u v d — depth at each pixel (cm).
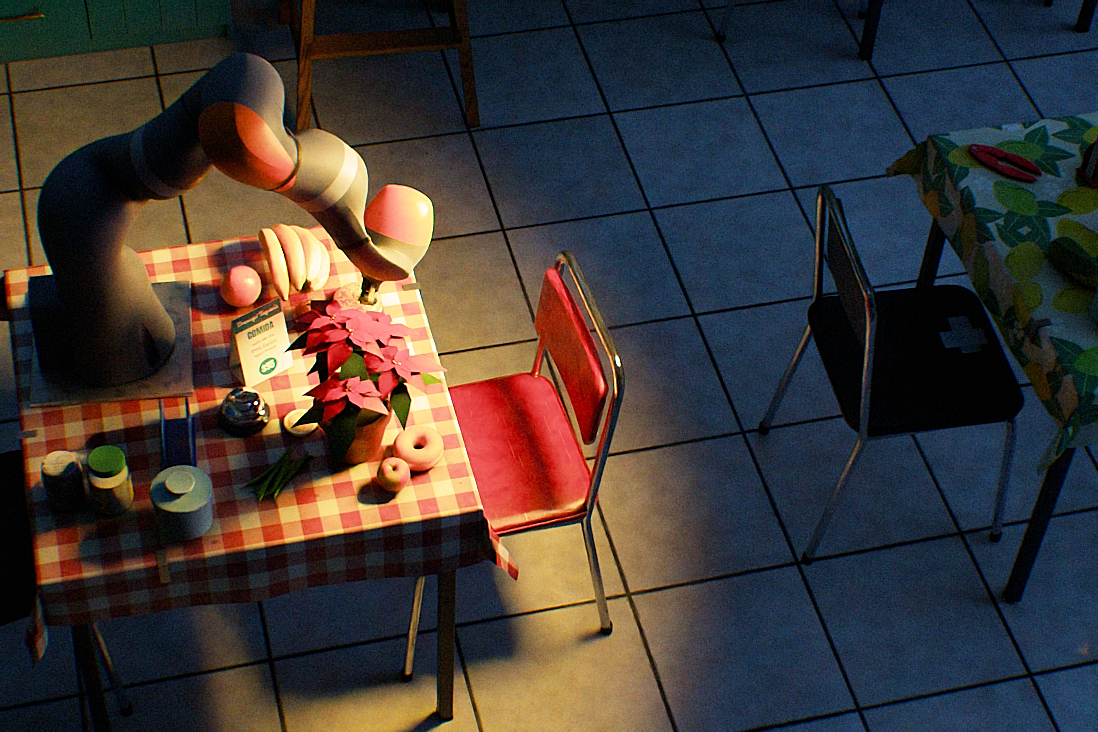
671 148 552.6
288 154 338.0
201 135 334.4
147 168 345.2
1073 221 429.5
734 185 543.6
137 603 361.8
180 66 565.5
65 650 431.5
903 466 478.9
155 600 362.6
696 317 509.0
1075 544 465.5
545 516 405.7
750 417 487.0
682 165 548.1
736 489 471.4
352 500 368.0
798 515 467.1
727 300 513.7
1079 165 442.0
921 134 562.1
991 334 447.0
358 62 570.8
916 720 430.6
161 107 553.2
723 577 453.8
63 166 359.4
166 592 361.9
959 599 453.0
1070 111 572.3
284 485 369.5
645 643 440.5
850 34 591.3
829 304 450.3
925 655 442.1
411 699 427.6
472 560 378.4
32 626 356.6
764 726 427.6
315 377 388.0
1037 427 489.6
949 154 442.3
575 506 407.6
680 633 442.8
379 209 359.7
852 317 419.9
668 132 557.1
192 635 435.8
